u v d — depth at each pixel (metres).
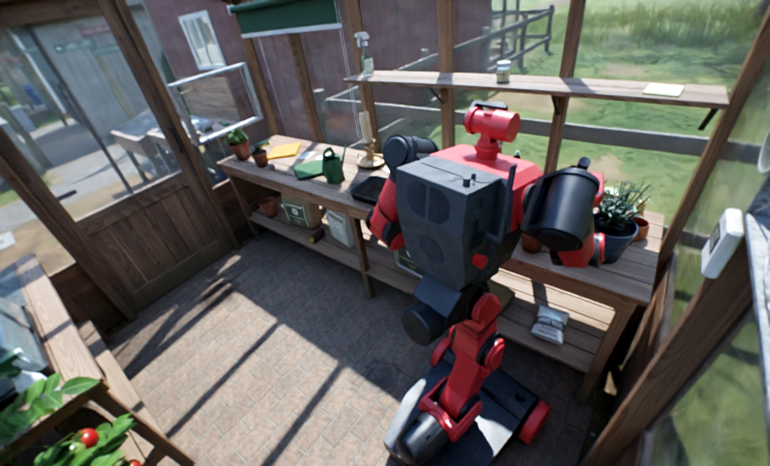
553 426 1.528
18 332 1.285
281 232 2.682
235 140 2.487
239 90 3.879
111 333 2.383
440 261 0.804
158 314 2.475
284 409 1.772
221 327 2.296
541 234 0.649
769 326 0.331
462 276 0.767
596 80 1.305
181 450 1.541
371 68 1.846
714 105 0.992
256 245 3.031
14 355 0.960
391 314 2.206
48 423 1.061
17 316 1.385
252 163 2.508
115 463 1.231
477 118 0.760
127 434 1.494
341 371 1.915
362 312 2.249
